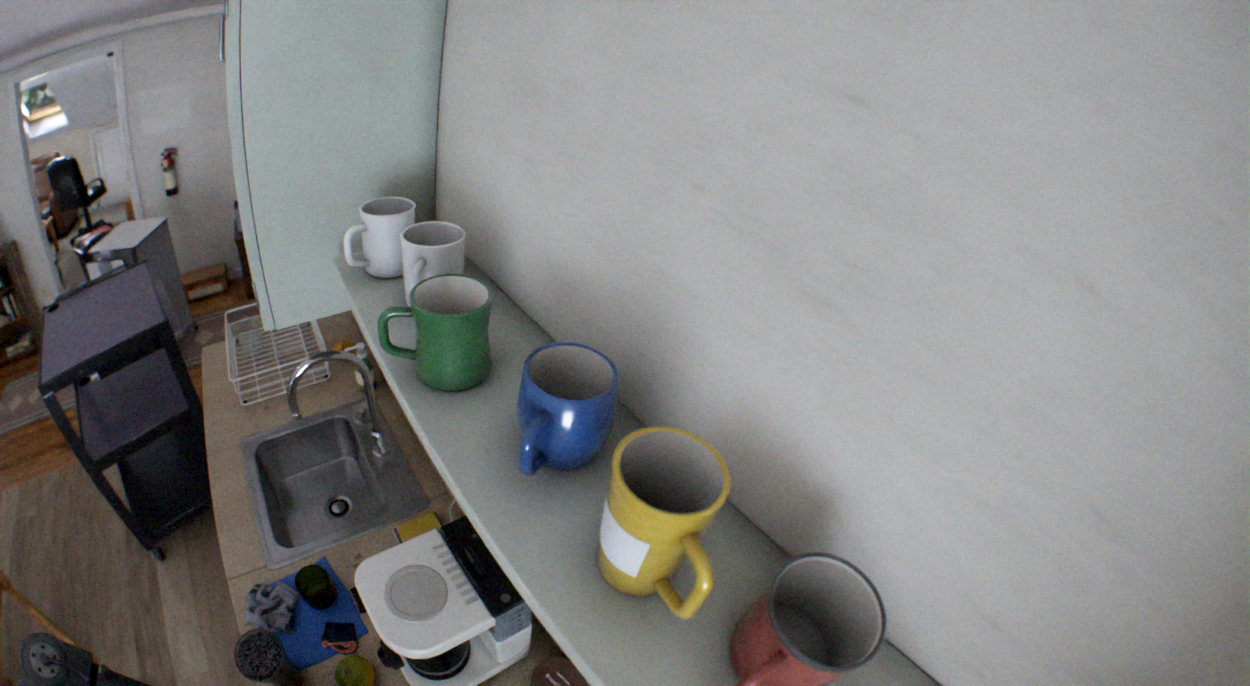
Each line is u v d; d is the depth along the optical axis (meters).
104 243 1.771
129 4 0.783
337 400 1.292
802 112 0.276
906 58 0.214
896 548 0.299
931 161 0.224
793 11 0.254
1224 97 0.079
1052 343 0.194
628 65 0.375
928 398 0.262
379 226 0.579
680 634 0.309
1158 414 0.147
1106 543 0.175
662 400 0.460
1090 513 0.184
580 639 0.296
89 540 1.253
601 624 0.308
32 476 1.280
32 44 0.662
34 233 1.695
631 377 0.488
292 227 0.625
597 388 0.446
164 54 1.950
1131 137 0.131
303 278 0.680
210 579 1.427
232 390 1.209
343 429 1.268
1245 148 0.077
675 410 0.450
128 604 1.152
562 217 0.506
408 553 0.677
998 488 0.233
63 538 1.174
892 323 0.271
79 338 0.984
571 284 0.526
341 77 0.555
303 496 1.166
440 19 0.598
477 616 0.620
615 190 0.432
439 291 0.484
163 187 2.439
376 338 0.520
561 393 0.460
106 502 1.445
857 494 0.318
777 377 0.351
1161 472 0.146
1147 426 0.153
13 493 1.135
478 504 0.373
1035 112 0.169
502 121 0.550
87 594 1.065
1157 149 0.121
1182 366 0.133
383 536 0.985
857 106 0.247
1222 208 0.098
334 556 0.907
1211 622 0.104
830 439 0.327
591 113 0.427
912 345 0.264
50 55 1.222
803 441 0.346
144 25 1.454
